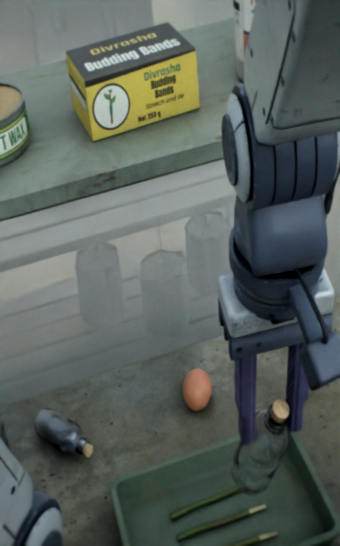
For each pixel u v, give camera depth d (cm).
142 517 101.5
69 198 65.8
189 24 113.9
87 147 68.9
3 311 125.7
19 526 45.1
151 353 138.0
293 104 38.7
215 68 78.8
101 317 131.7
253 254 49.7
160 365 124.0
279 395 115.7
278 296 51.7
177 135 68.5
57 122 73.7
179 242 129.6
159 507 102.4
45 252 123.3
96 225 123.8
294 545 91.7
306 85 37.4
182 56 69.2
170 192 125.0
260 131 43.4
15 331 128.0
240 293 54.2
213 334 140.2
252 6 70.3
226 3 114.3
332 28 33.6
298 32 33.8
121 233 125.8
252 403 61.8
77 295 128.5
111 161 66.3
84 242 124.5
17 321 127.2
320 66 36.2
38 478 109.3
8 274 123.0
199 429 112.6
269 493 101.9
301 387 61.9
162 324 136.0
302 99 38.5
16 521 44.5
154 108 70.3
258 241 49.4
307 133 41.9
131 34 73.9
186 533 97.9
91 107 68.0
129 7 110.3
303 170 46.0
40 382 133.9
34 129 73.1
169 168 67.2
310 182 46.7
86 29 109.9
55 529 48.1
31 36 108.0
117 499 100.1
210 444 110.1
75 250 124.7
